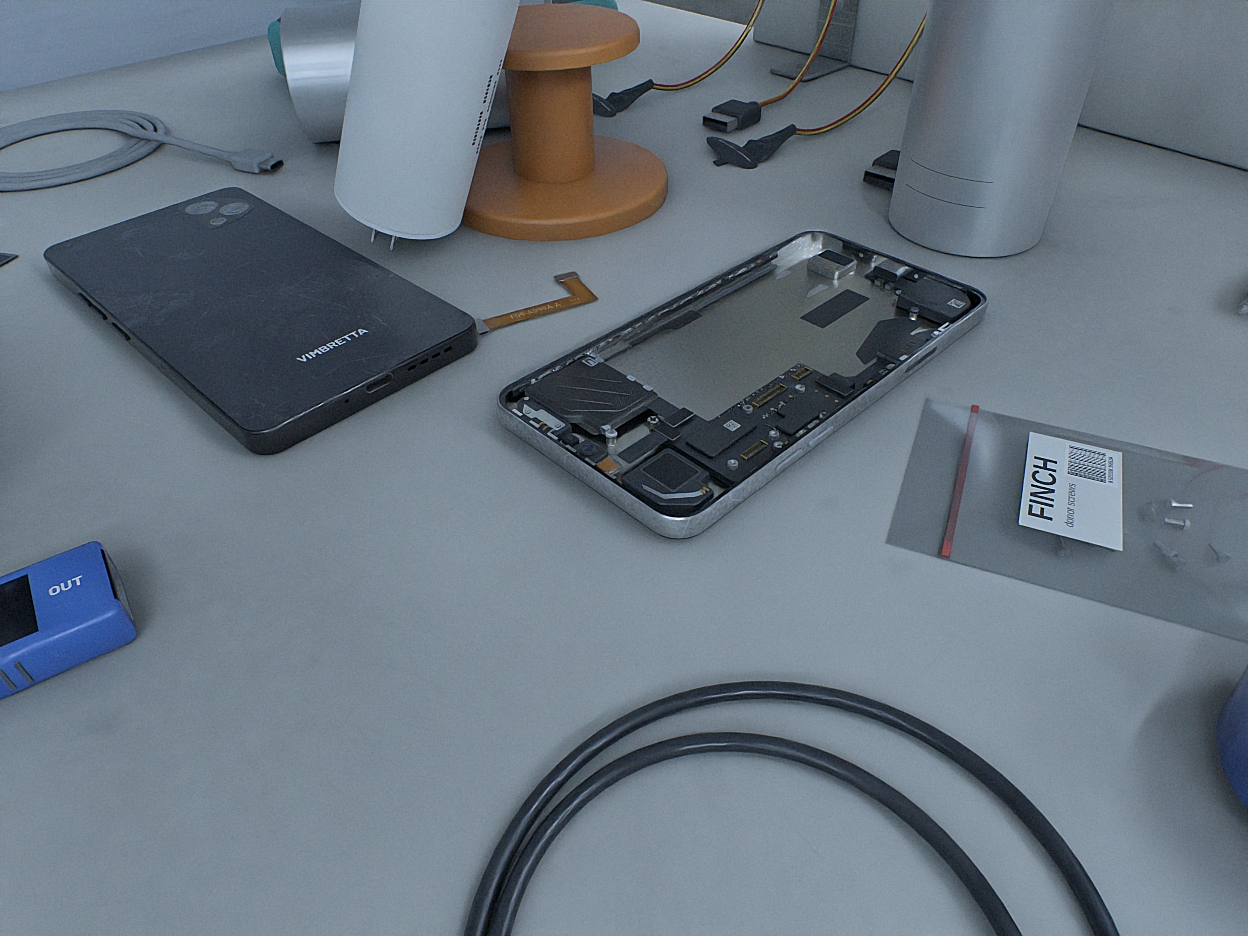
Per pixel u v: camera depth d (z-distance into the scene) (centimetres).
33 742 15.7
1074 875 13.3
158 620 17.9
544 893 13.5
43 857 14.0
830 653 17.0
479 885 13.4
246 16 52.8
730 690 16.0
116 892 13.6
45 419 23.2
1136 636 17.2
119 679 16.7
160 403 23.7
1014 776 14.9
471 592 18.3
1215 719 15.7
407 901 13.5
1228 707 14.9
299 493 20.8
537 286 28.4
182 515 20.3
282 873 13.8
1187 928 13.0
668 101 42.4
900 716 15.5
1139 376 24.1
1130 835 14.1
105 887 13.7
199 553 19.3
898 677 16.5
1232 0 32.7
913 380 24.0
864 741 15.5
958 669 16.7
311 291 26.6
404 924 13.2
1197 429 22.2
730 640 17.3
